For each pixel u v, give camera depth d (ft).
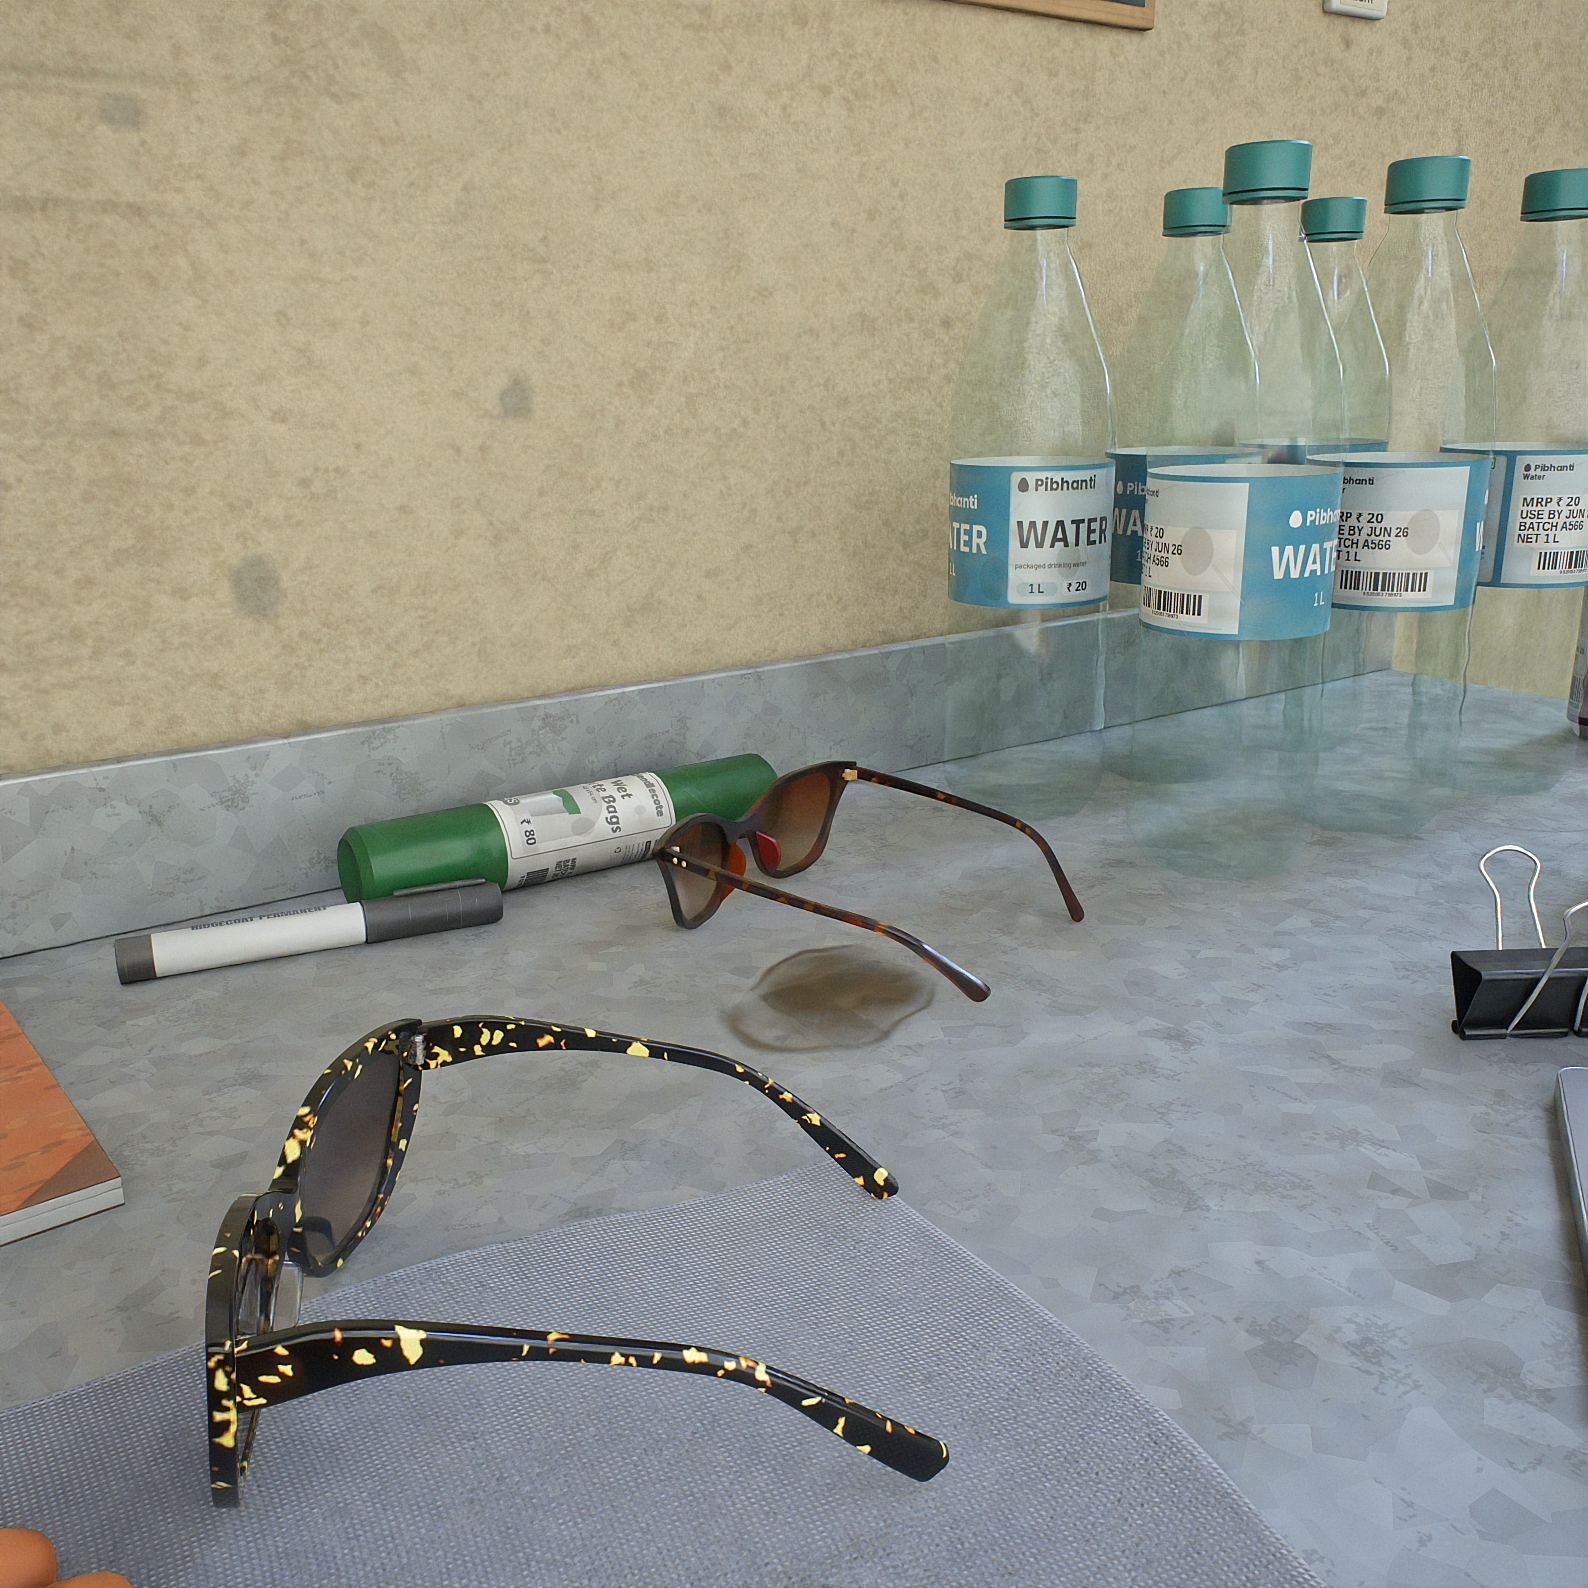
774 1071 1.498
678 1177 1.305
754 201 2.321
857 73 2.376
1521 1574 0.873
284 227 1.937
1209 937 1.829
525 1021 1.257
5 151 1.748
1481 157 3.345
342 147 1.956
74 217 1.801
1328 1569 0.876
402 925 1.848
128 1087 1.493
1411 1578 0.870
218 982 1.746
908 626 2.697
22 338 1.798
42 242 1.788
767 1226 1.221
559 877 2.055
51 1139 1.335
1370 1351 1.065
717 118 2.254
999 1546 0.891
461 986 1.721
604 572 2.316
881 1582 0.867
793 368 2.431
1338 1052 1.521
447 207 2.051
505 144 2.078
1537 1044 1.533
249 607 2.019
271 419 1.981
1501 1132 1.361
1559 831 2.215
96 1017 1.658
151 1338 1.104
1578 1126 1.316
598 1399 1.022
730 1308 1.117
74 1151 1.314
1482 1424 0.993
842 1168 1.304
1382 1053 1.517
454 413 2.121
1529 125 3.418
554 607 2.280
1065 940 1.827
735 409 2.386
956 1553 0.887
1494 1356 1.059
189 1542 0.908
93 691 1.931
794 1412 1.006
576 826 2.025
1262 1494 0.933
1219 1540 0.891
